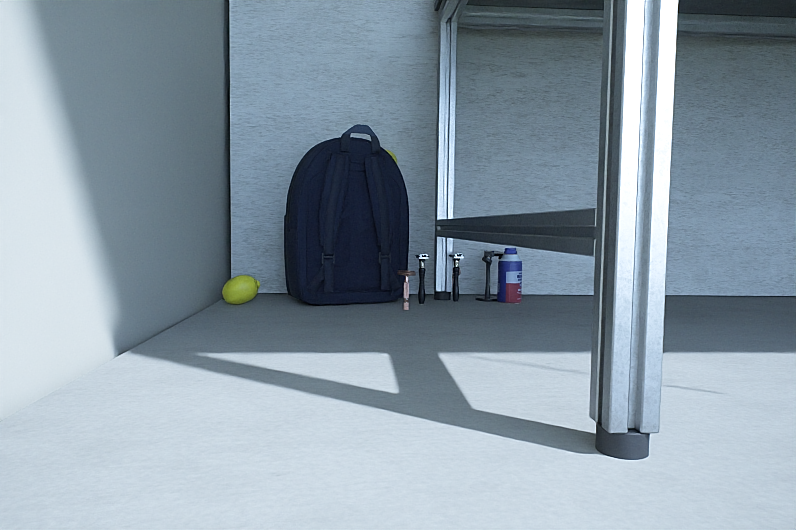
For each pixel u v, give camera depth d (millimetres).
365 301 1562
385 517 423
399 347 1016
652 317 526
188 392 729
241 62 1712
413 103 1752
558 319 1350
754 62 1809
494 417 648
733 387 785
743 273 1854
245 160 1732
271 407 673
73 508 430
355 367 868
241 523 412
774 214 1847
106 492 456
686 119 1808
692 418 654
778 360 952
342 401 700
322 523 413
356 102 1741
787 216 1850
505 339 1101
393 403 695
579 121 1787
